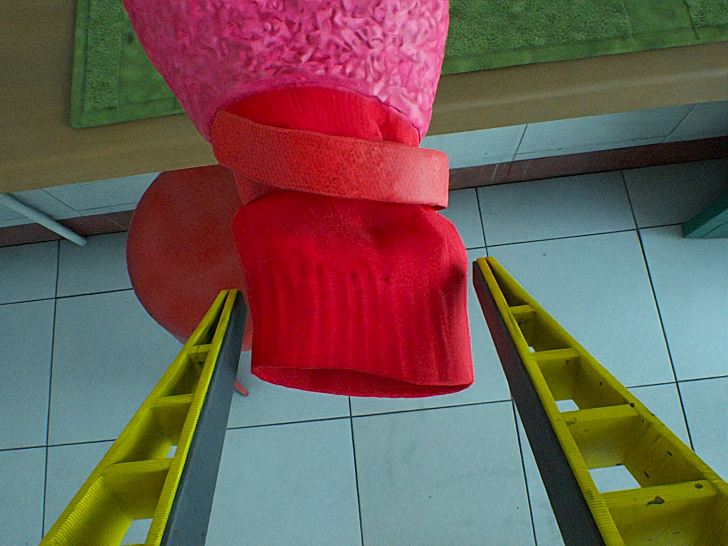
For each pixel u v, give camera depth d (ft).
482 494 3.208
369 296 0.366
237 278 2.161
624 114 2.982
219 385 0.324
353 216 0.410
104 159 1.042
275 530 3.250
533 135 3.121
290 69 0.405
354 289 0.368
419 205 0.426
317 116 0.410
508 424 3.305
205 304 2.140
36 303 3.795
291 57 0.409
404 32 0.421
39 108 1.064
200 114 0.445
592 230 3.598
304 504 3.277
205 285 2.164
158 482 0.267
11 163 1.036
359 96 0.419
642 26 0.985
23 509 3.408
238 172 0.409
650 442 0.250
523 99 0.988
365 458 3.322
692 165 3.664
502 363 0.337
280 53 0.409
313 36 0.408
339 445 3.356
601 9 1.002
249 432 3.424
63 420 3.546
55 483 3.437
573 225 3.619
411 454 3.305
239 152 0.402
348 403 3.423
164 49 0.425
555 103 1.008
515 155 3.353
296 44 0.408
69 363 3.651
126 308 3.726
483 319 3.496
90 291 3.786
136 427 0.290
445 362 0.354
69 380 3.618
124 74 1.053
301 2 0.401
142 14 0.418
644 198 3.629
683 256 3.497
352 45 0.411
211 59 0.415
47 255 3.892
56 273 3.848
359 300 0.363
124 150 1.026
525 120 1.059
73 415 3.550
